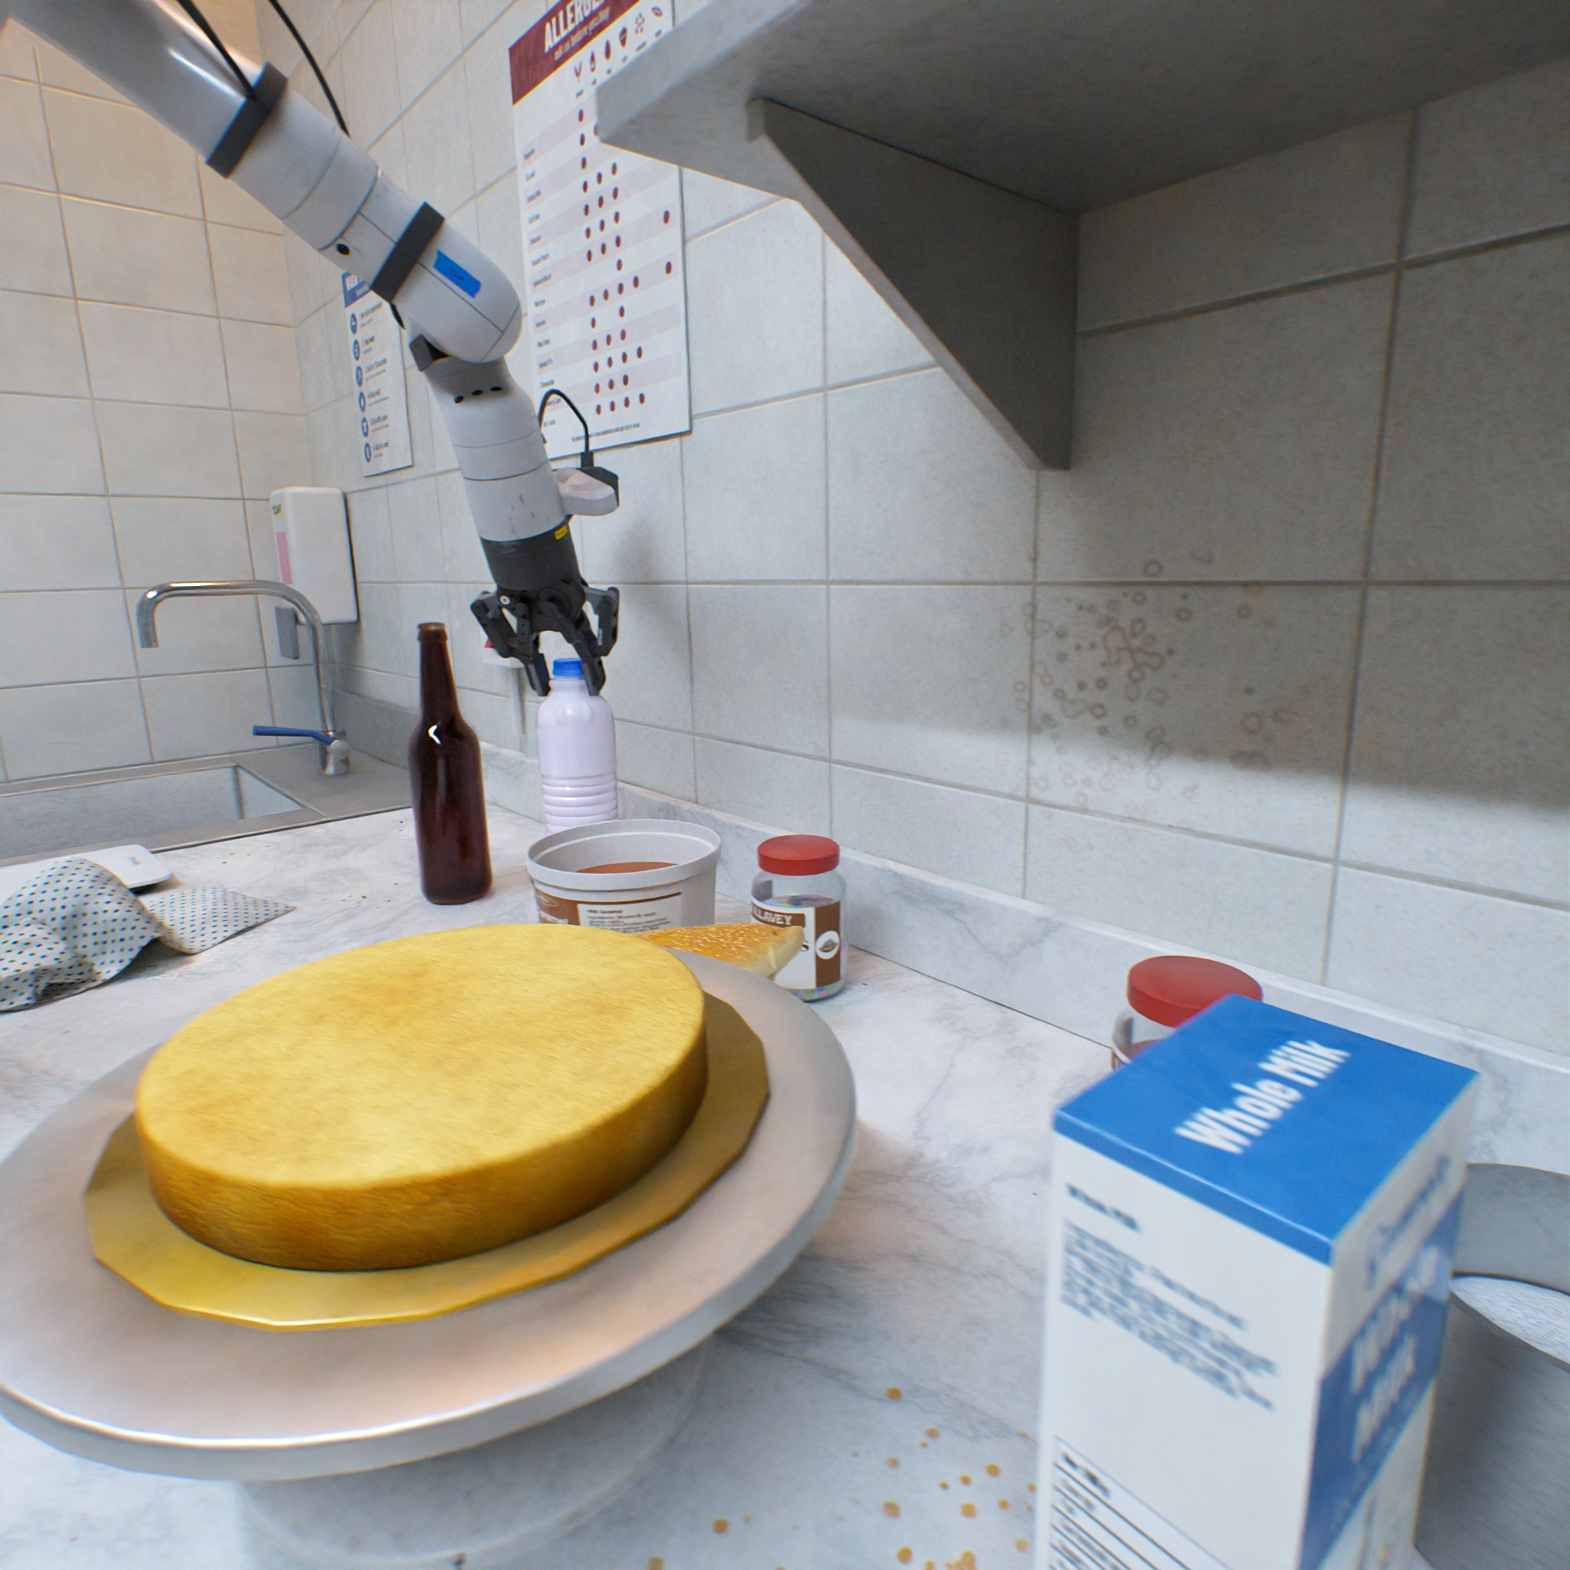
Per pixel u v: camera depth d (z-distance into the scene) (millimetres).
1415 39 382
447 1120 295
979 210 515
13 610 1518
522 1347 250
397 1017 362
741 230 800
